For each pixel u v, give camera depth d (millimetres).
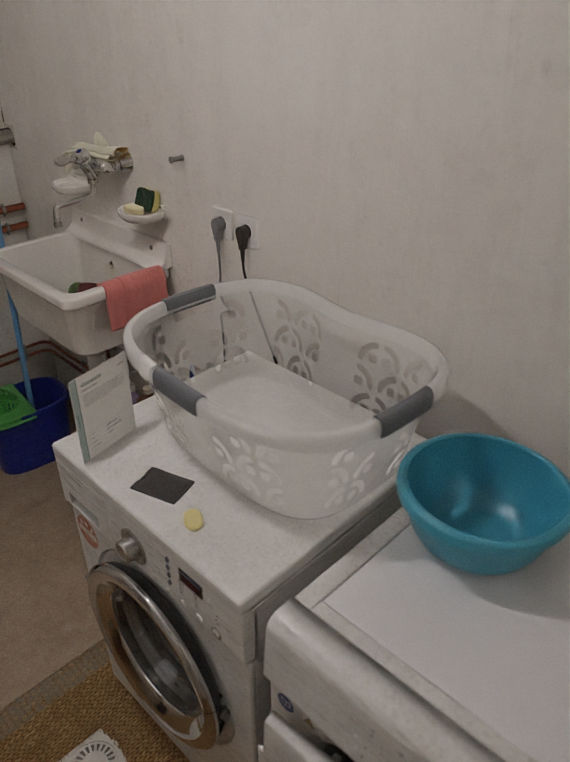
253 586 1020
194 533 1120
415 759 816
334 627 956
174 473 1260
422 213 1285
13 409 2472
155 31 1641
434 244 1293
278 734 980
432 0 1104
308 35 1314
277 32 1367
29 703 1732
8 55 2233
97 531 1391
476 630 952
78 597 2050
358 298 1495
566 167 1053
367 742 882
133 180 1970
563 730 819
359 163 1347
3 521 2343
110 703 1735
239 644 1052
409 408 1040
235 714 1224
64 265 2297
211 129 1632
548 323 1182
